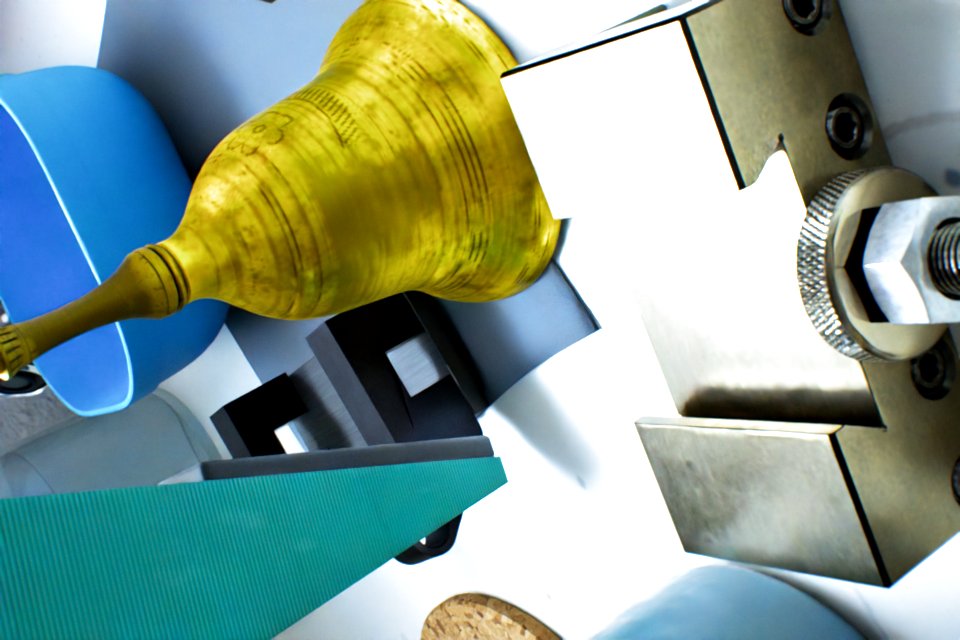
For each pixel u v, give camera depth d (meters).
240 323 0.422
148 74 0.398
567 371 0.300
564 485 0.321
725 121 0.193
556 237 0.280
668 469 0.236
